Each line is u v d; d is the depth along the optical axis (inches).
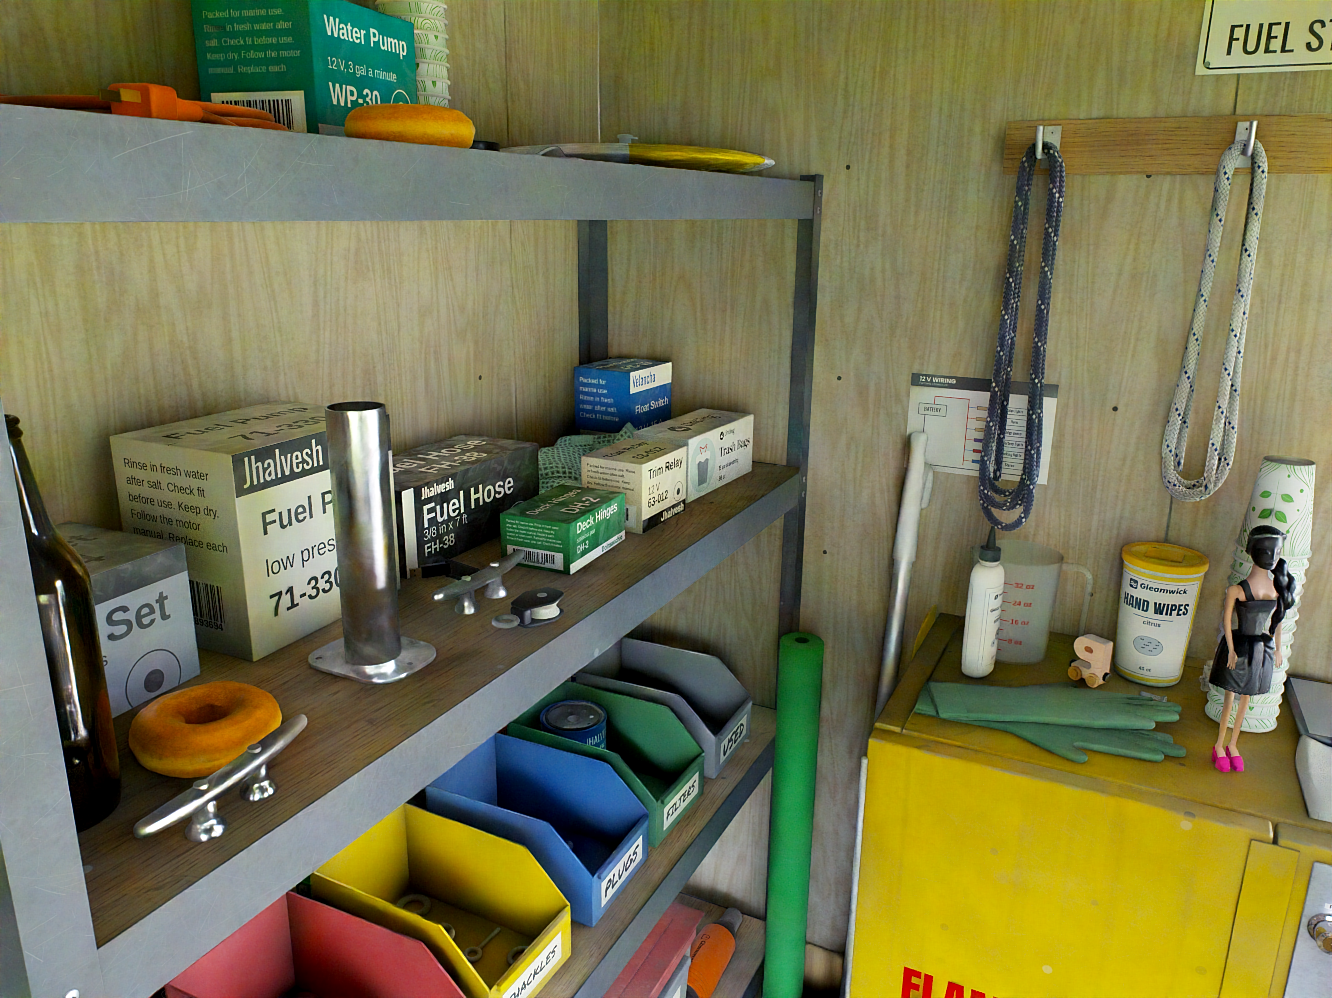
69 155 18.44
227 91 33.84
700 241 63.28
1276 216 49.44
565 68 60.15
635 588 42.45
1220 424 48.47
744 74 59.47
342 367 46.89
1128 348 53.83
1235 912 41.60
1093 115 51.91
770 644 68.12
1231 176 45.91
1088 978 45.24
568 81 60.63
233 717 28.08
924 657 55.60
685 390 66.31
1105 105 51.56
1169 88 50.13
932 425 59.50
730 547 51.99
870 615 64.32
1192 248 51.38
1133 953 44.01
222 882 24.08
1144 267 52.56
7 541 18.29
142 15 35.76
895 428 60.61
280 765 28.37
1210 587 54.90
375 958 39.92
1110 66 51.04
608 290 67.06
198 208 21.02
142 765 27.54
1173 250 51.78
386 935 39.28
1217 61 48.83
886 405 60.51
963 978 48.11
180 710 28.89
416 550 42.93
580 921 46.76
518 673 34.92
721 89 60.31
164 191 20.27
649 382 59.92
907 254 57.80
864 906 49.62
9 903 19.38
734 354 64.12
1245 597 42.59
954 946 47.91
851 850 69.23
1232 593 42.52
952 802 46.12
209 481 33.42
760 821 72.04
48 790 19.66
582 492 47.50
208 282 39.71
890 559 62.79
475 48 52.43
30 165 17.84
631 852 49.49
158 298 37.82
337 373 46.66
